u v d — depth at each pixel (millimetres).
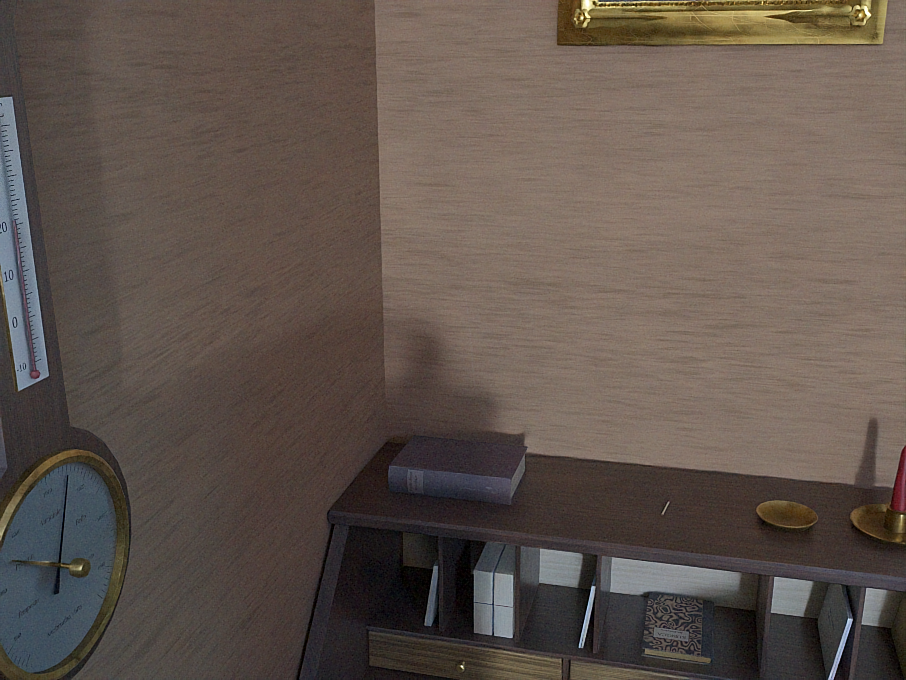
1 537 679
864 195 1347
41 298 715
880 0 1258
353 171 1403
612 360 1504
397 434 1633
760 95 1344
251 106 1083
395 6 1432
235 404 1096
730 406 1479
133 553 915
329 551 1383
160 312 931
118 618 898
